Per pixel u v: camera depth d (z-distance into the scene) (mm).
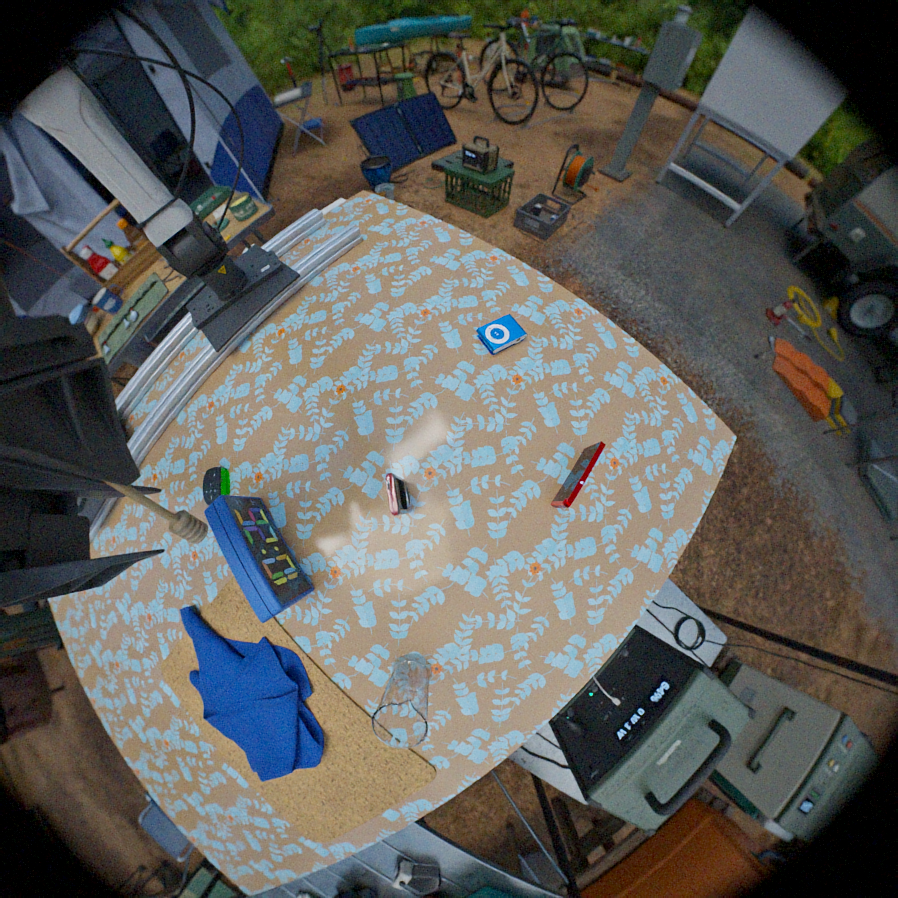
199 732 244
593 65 2754
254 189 1647
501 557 293
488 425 330
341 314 386
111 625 288
